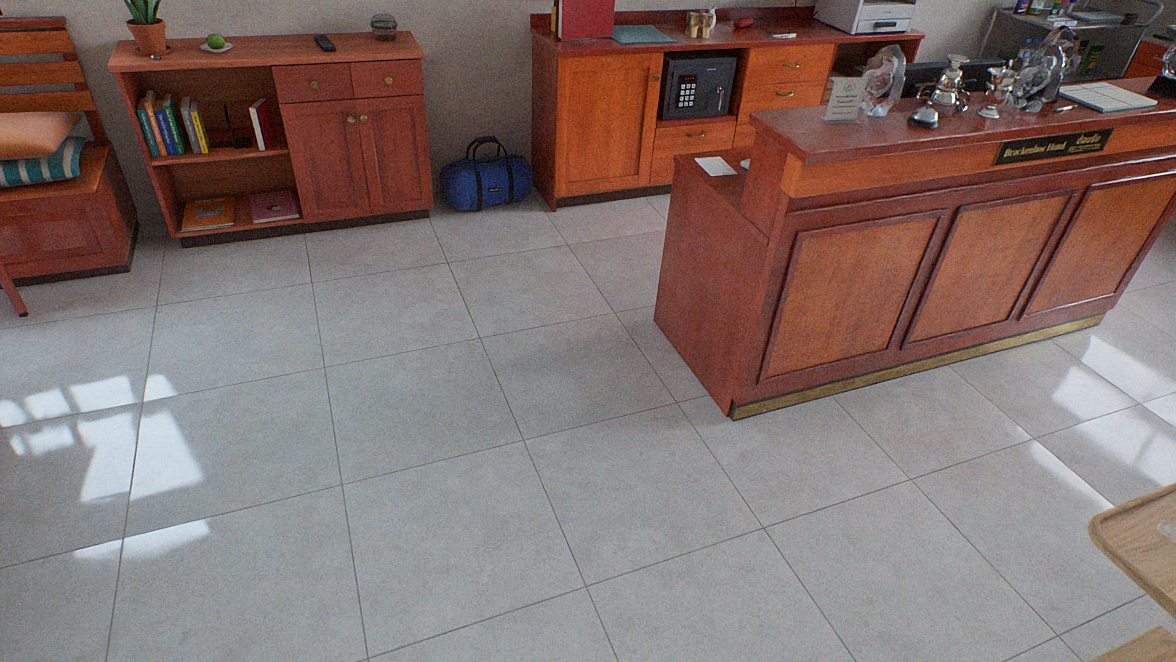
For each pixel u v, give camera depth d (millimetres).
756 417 2608
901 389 2794
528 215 3719
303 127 3077
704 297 2586
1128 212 2758
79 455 2248
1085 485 2450
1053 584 2117
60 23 2767
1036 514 2330
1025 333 3037
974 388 2832
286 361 2673
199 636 1811
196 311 2876
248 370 2618
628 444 2454
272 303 2954
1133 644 1628
